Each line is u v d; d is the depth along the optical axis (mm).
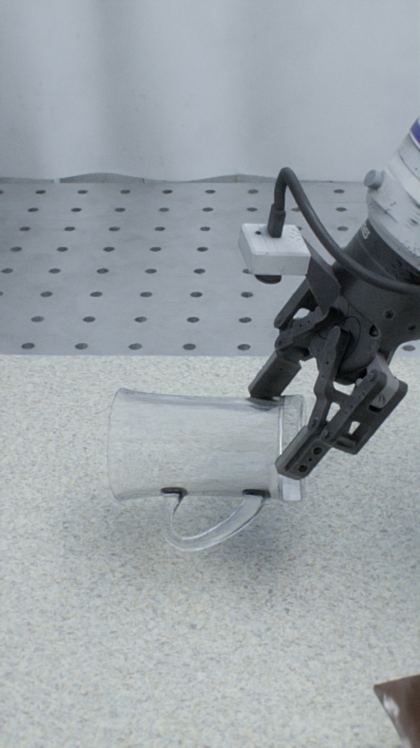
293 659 791
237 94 1432
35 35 1396
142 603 839
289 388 1068
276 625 818
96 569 871
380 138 1429
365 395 744
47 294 1239
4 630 821
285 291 1223
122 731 743
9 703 765
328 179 1457
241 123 1450
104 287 1241
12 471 974
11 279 1262
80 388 1077
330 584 851
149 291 1231
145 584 856
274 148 1452
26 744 737
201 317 1182
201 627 818
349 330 784
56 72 1424
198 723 747
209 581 857
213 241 1325
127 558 880
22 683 779
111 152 1484
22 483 960
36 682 779
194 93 1422
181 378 1087
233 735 738
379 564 867
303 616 824
